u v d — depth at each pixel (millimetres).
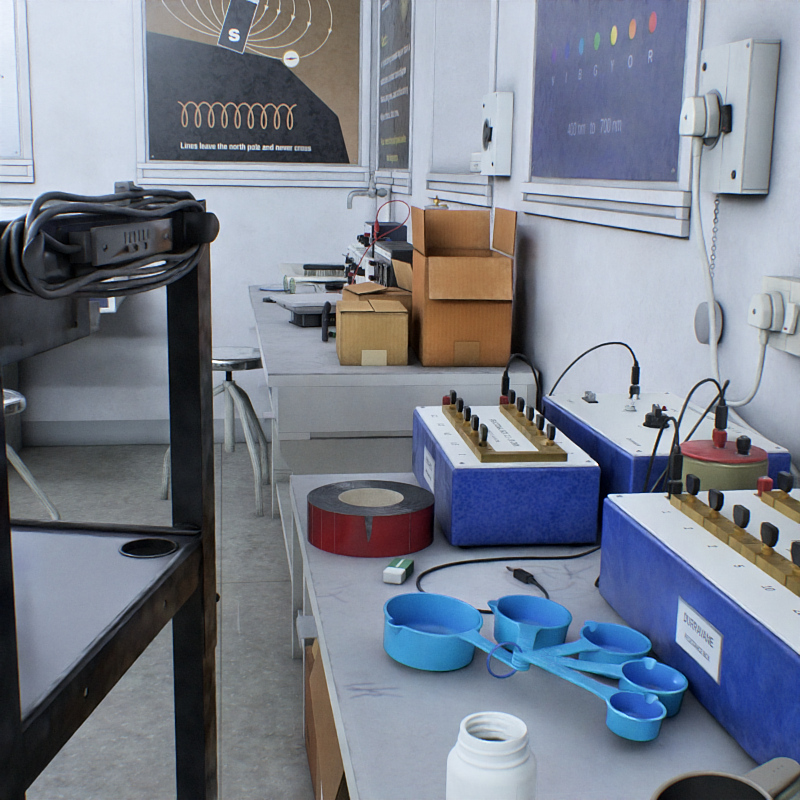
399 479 1403
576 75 1955
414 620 927
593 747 759
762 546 835
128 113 4360
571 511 1143
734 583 784
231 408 3806
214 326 4569
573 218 1953
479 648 912
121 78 4331
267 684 2499
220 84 4382
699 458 1054
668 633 861
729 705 762
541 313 2206
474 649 883
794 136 1222
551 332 2140
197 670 1405
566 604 1008
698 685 809
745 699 739
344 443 2150
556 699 826
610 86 1785
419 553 1135
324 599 1010
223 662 2605
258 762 2171
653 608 889
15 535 1352
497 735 620
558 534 1147
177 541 1339
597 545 1168
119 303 4078
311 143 4475
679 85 1516
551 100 2105
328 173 4507
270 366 2178
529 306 2292
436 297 2145
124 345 4533
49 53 4276
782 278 1195
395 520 1117
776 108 1261
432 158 3329
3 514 819
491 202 2598
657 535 887
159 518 3655
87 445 4583
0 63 4255
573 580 1067
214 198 4469
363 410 2143
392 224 3194
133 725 2306
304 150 4477
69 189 4384
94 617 1112
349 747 753
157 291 4509
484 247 2411
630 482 1137
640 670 835
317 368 2165
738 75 1274
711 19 1425
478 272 2160
